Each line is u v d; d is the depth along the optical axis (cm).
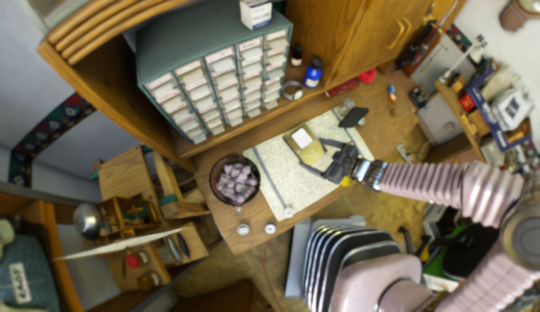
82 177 68.6
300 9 49.6
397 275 32.3
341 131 71.9
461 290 9.0
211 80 33.8
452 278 32.5
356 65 56.8
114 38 28.1
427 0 40.4
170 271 71.5
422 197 24.4
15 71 16.6
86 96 16.8
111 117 22.5
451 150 98.2
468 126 70.5
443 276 38.2
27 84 21.7
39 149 36.6
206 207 61.1
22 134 26.9
